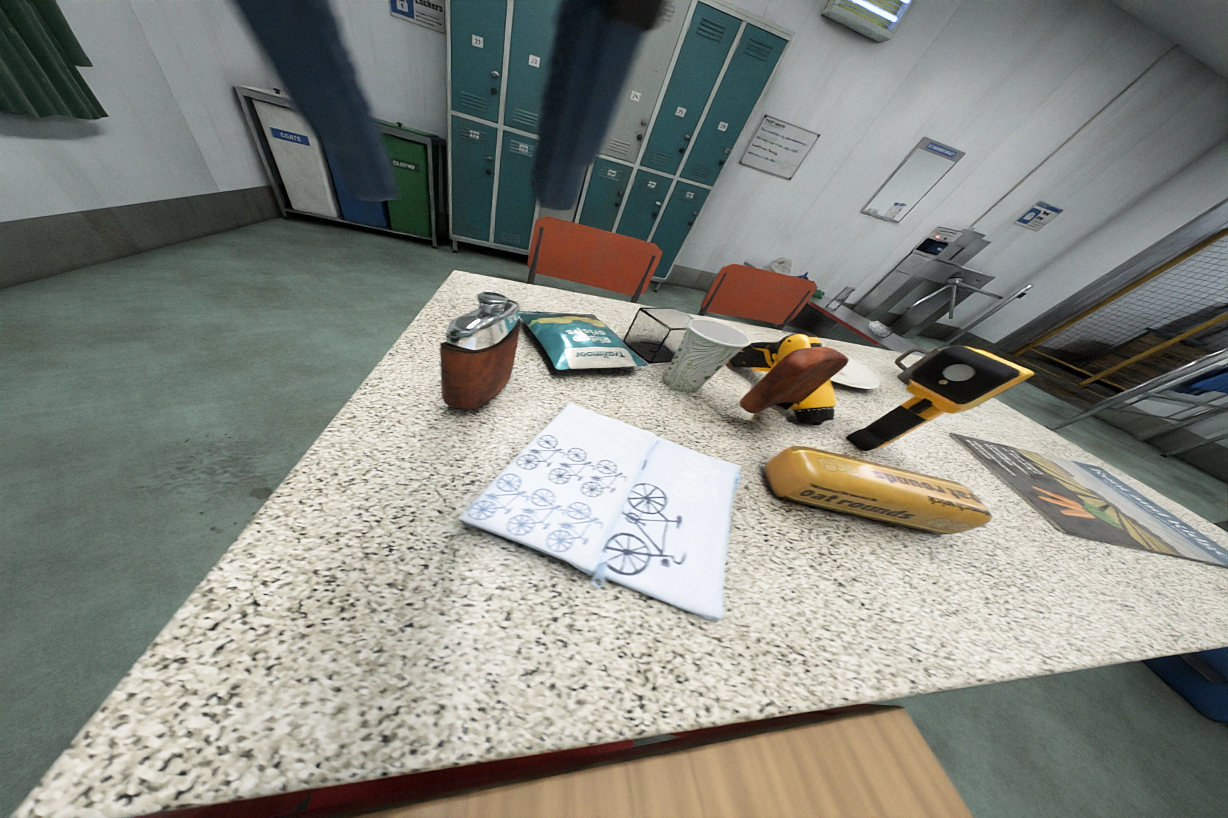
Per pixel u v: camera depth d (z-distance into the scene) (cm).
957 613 28.1
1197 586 38.7
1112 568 37.7
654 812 16.9
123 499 78.0
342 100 6.9
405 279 211.4
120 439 89.0
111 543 71.0
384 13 199.4
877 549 31.8
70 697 54.0
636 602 22.8
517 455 30.8
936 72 239.2
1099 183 308.9
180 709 14.7
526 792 16.4
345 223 270.6
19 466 78.5
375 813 15.0
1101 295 416.8
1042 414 293.1
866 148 272.8
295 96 6.6
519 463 28.1
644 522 27.4
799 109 249.8
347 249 228.5
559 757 52.0
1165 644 30.6
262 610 17.9
